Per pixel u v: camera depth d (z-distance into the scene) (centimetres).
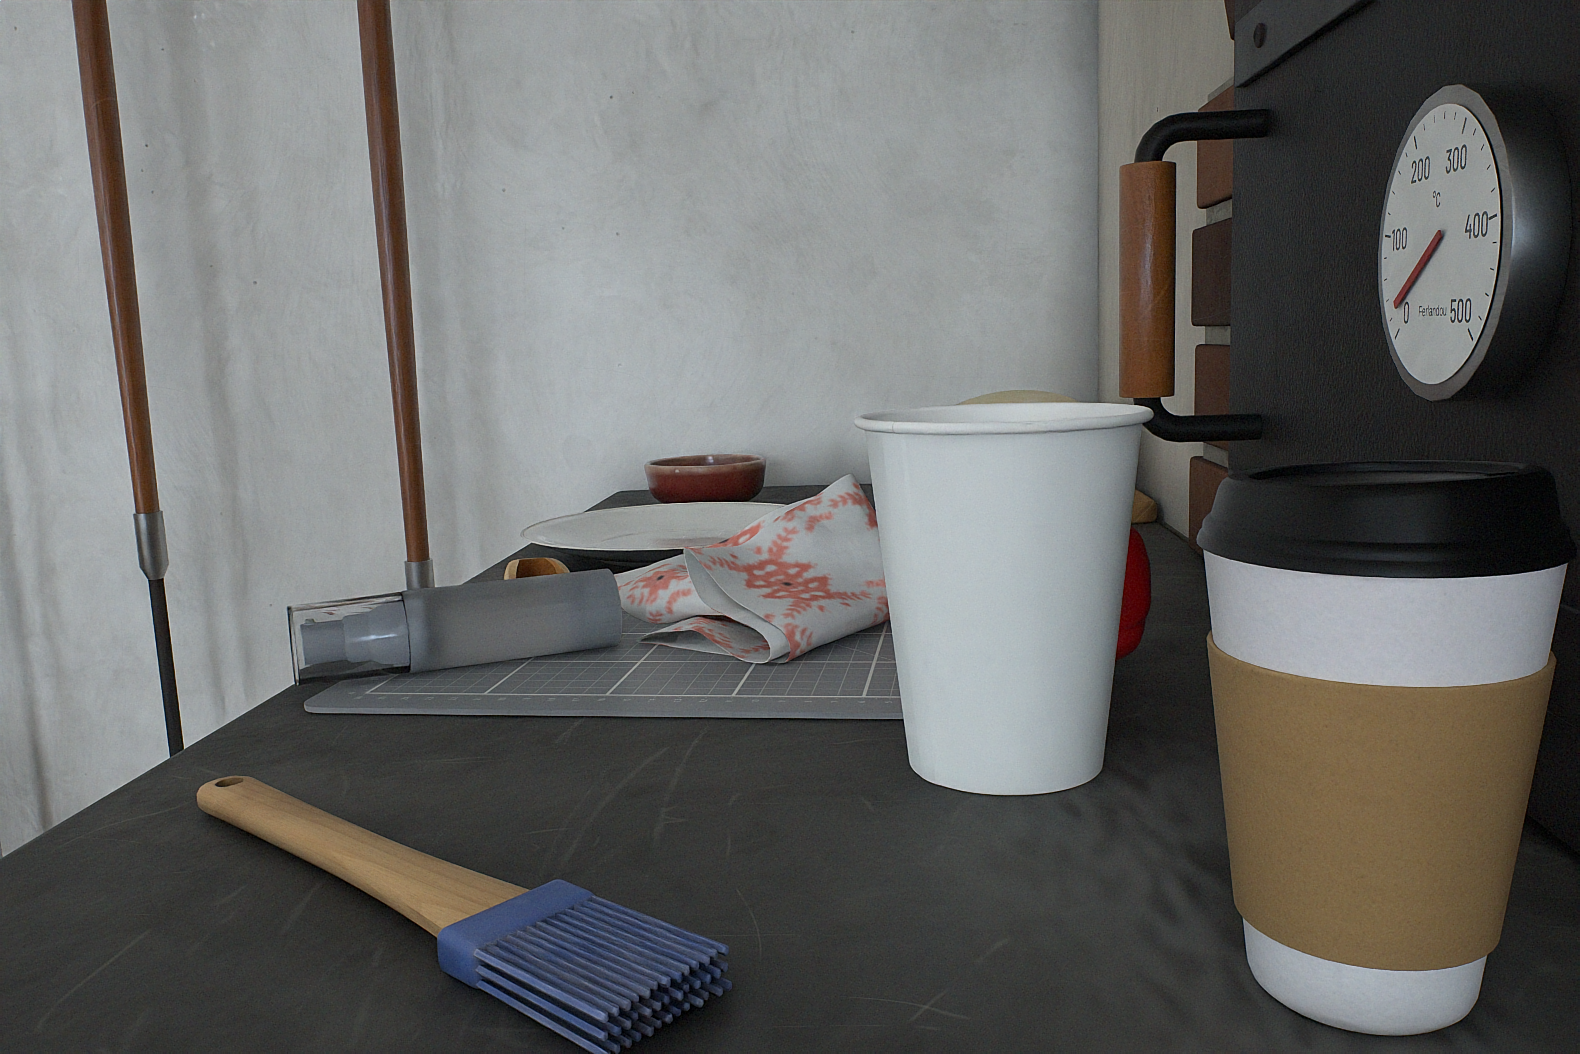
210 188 117.3
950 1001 25.8
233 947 29.4
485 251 116.1
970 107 110.4
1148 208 53.0
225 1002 26.9
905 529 36.6
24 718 127.6
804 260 113.7
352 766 42.0
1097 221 111.1
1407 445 39.3
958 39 109.6
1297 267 49.4
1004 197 111.4
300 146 116.0
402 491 110.5
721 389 116.3
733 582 54.8
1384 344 40.9
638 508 90.0
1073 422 34.0
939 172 111.5
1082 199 110.9
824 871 32.4
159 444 121.8
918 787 38.1
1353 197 43.3
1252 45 52.8
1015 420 42.3
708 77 111.8
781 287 114.3
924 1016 25.3
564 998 24.6
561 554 82.9
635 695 48.2
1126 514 36.6
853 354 114.7
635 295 115.5
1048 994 26.0
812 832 35.0
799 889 31.4
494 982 26.8
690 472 97.2
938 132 111.0
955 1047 24.2
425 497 120.4
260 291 118.6
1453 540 21.1
